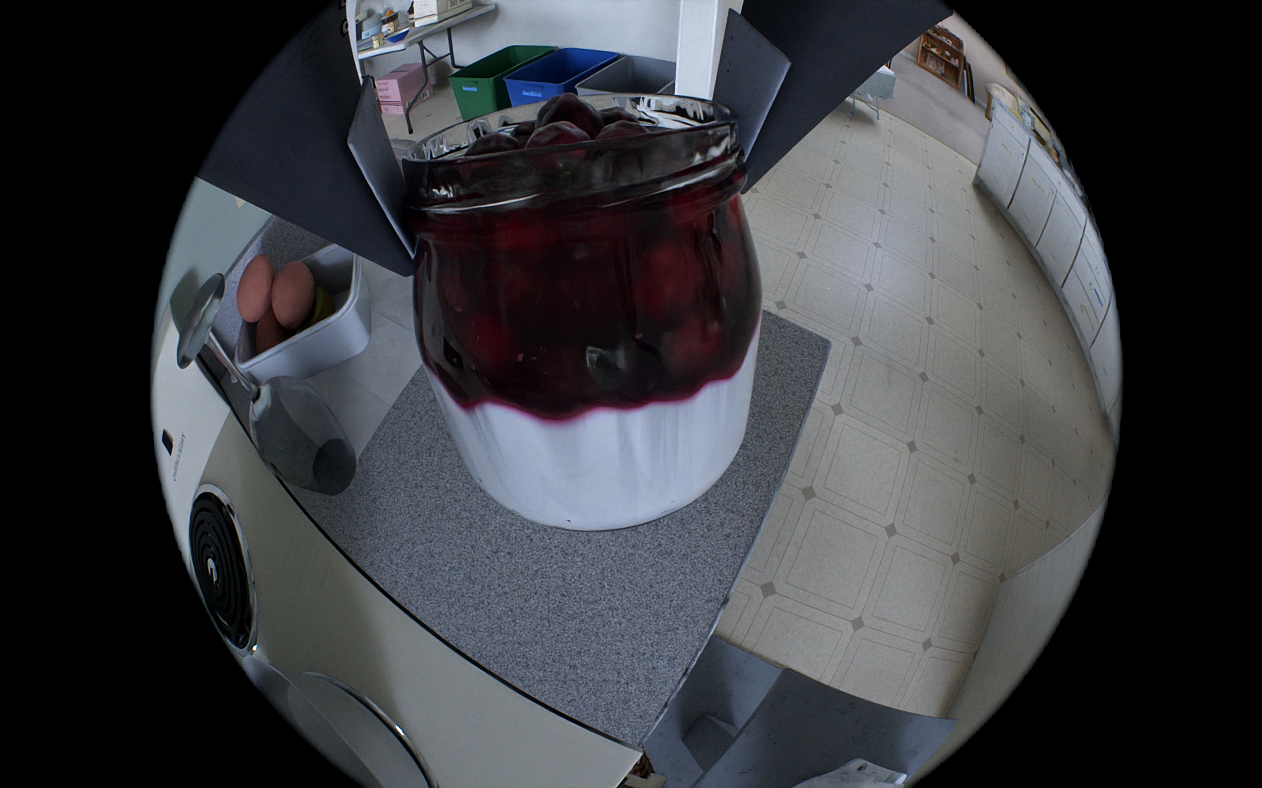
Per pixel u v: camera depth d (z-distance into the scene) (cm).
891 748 30.8
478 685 27.5
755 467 37.2
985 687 71.4
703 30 136.5
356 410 38.8
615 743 25.7
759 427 39.0
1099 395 147.2
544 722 26.4
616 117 8.4
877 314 165.6
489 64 227.3
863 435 139.6
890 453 136.2
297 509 33.3
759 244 181.7
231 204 32.3
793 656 105.3
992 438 138.1
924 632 104.3
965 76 371.6
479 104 217.8
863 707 35.4
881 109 280.2
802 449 137.2
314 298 41.0
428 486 35.6
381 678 26.5
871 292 171.4
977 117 356.2
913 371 152.6
